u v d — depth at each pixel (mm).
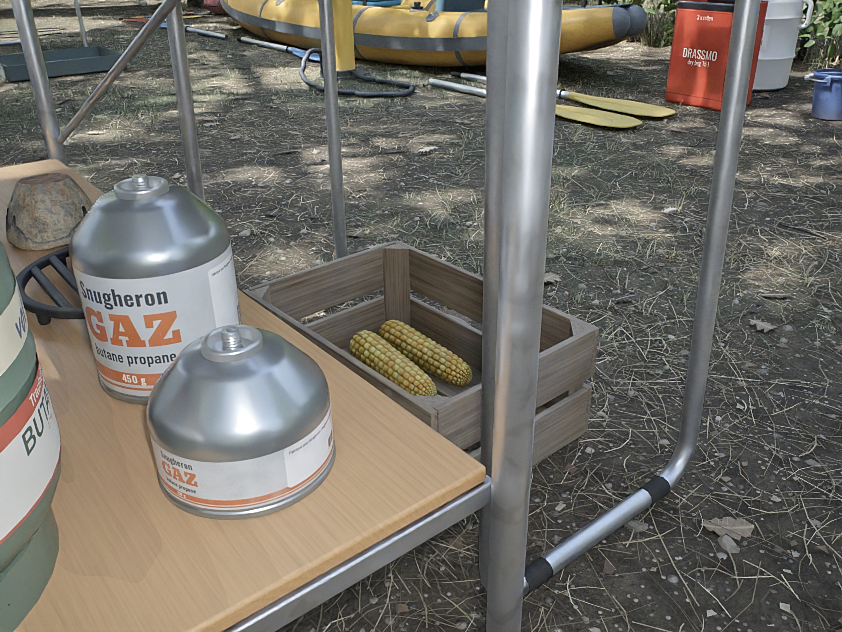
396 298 1217
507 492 443
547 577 768
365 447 477
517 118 346
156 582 380
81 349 593
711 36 2675
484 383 623
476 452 859
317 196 1920
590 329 933
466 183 2007
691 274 1472
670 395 1092
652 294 1383
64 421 506
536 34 327
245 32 5000
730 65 706
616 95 3025
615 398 1087
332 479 450
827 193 1904
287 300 1092
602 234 1667
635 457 966
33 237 772
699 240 1630
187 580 381
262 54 4123
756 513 871
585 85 3222
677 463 895
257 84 3323
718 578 785
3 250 341
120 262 476
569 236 1650
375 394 531
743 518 864
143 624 357
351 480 449
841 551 817
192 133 1080
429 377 1117
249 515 419
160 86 3308
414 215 1790
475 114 2745
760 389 1102
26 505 336
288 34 4177
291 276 1083
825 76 2529
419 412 791
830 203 1835
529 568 765
